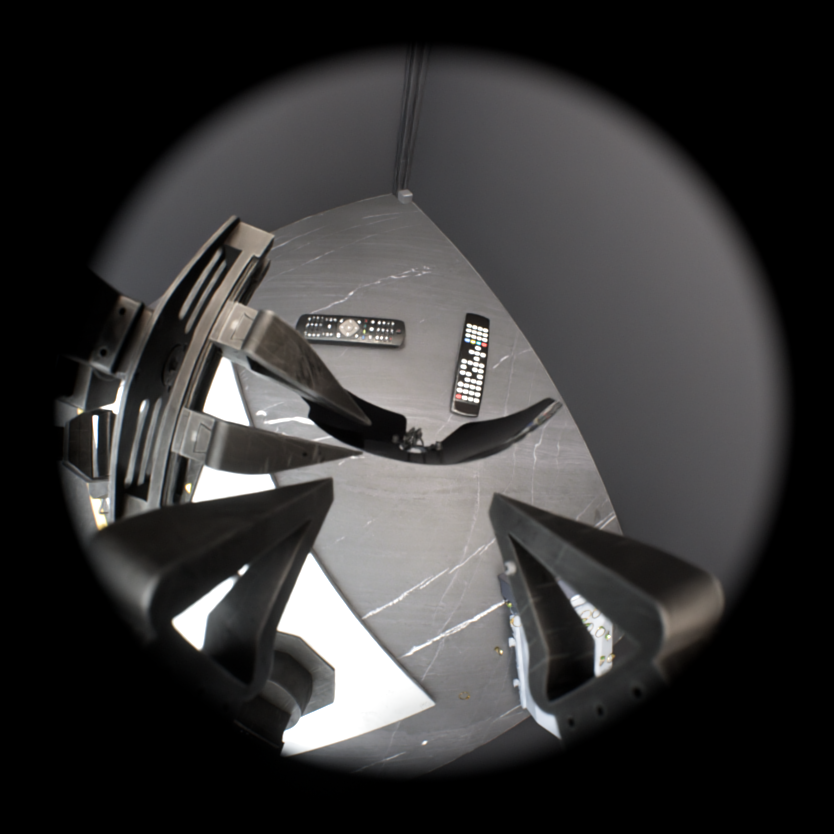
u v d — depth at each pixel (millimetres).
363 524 381
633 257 221
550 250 331
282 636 287
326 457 123
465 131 291
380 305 468
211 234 374
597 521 437
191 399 85
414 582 370
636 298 248
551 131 194
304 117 262
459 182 391
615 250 238
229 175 287
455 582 378
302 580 328
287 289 450
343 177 441
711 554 229
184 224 309
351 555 366
